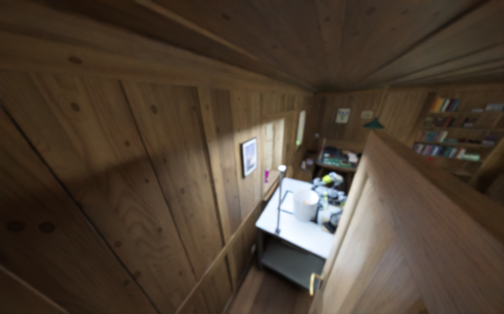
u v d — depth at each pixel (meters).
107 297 0.482
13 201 0.299
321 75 1.213
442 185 0.181
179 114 0.593
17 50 0.269
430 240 0.172
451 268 0.142
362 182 0.484
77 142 0.362
